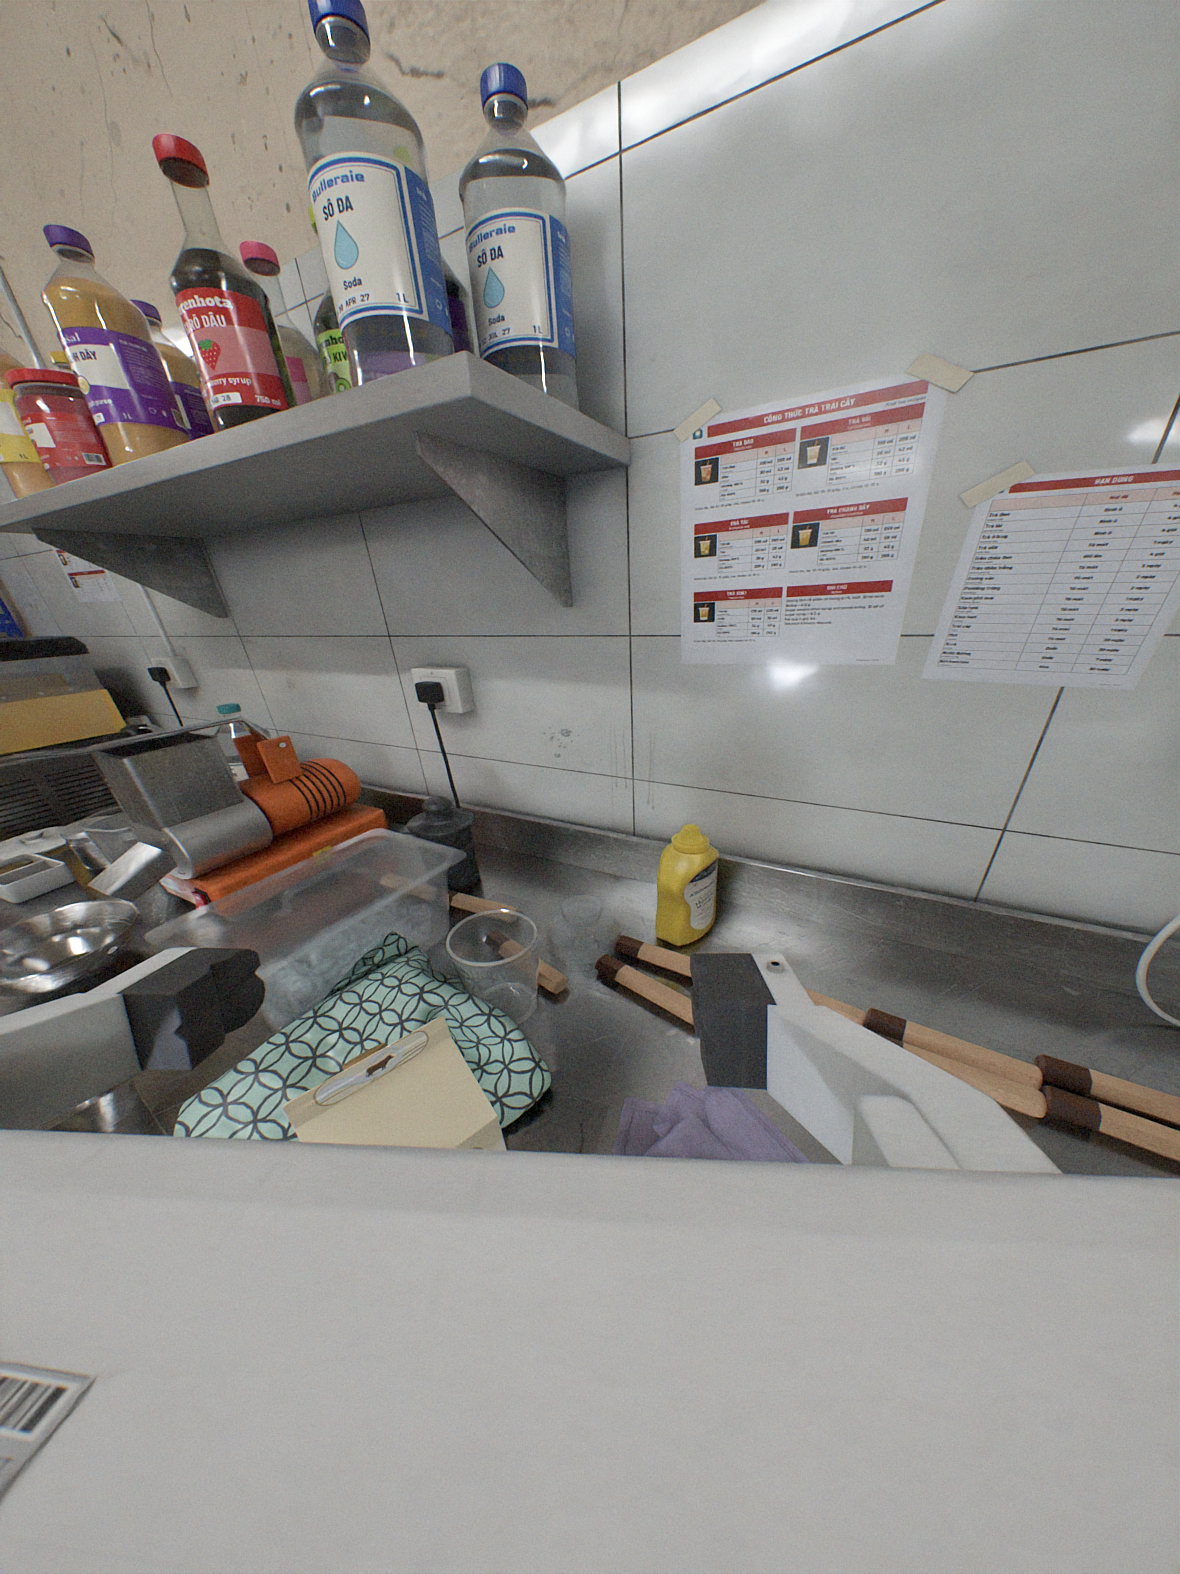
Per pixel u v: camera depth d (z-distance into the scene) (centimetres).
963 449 40.3
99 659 131.5
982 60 32.0
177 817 63.3
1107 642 41.6
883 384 40.7
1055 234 33.7
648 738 66.0
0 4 61.2
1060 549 40.4
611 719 67.3
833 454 44.1
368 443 41.2
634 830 74.3
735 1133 38.6
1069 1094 39.4
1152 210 31.6
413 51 45.1
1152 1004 47.1
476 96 44.5
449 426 38.0
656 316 45.5
